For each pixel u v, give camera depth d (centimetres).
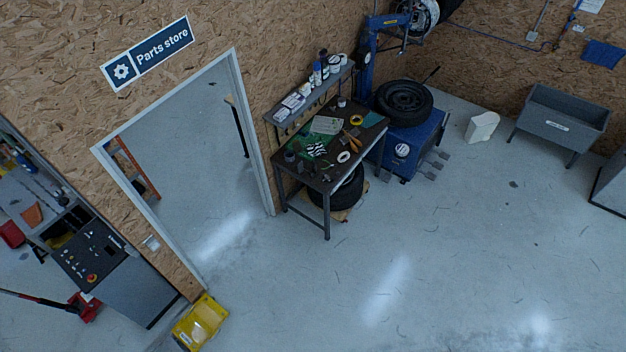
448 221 364.0
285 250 352.9
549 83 388.6
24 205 287.4
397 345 296.6
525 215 363.9
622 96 352.1
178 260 272.2
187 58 192.8
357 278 332.7
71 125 158.3
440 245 348.6
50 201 288.7
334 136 322.6
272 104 277.8
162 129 462.1
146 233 229.9
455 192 384.5
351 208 363.6
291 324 310.6
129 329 313.6
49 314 324.1
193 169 419.7
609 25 320.7
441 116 370.8
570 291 315.9
